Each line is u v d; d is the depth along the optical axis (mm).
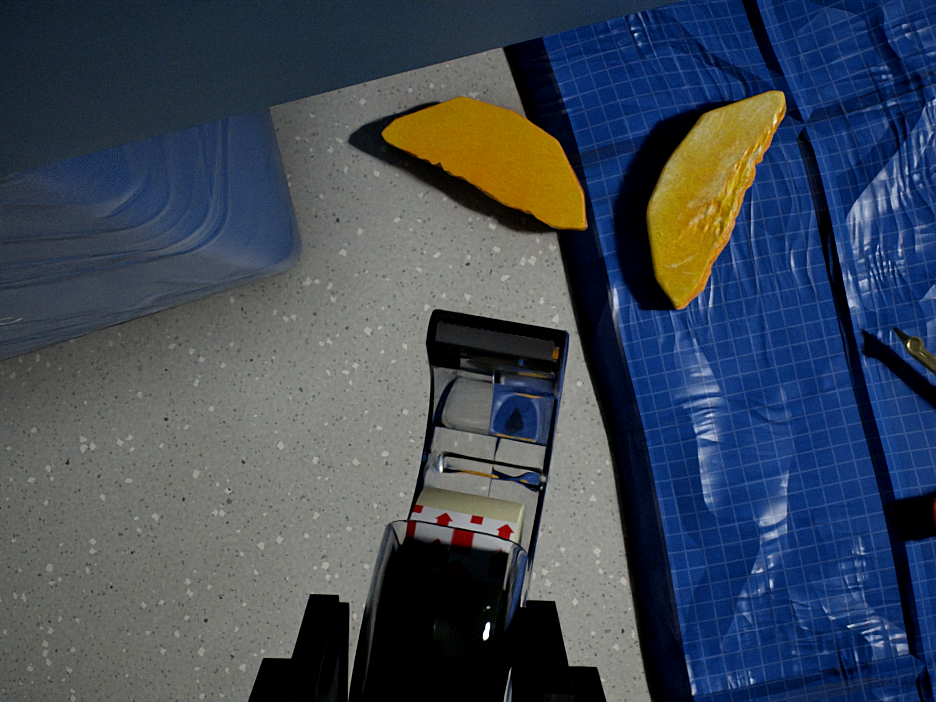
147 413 570
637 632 537
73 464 574
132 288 474
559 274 546
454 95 555
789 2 533
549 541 543
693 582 532
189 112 53
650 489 536
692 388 535
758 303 533
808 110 533
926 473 522
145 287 480
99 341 574
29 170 309
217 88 50
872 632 522
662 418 536
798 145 533
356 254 559
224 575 562
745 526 531
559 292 546
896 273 526
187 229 418
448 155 538
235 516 562
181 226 412
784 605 528
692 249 521
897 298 526
